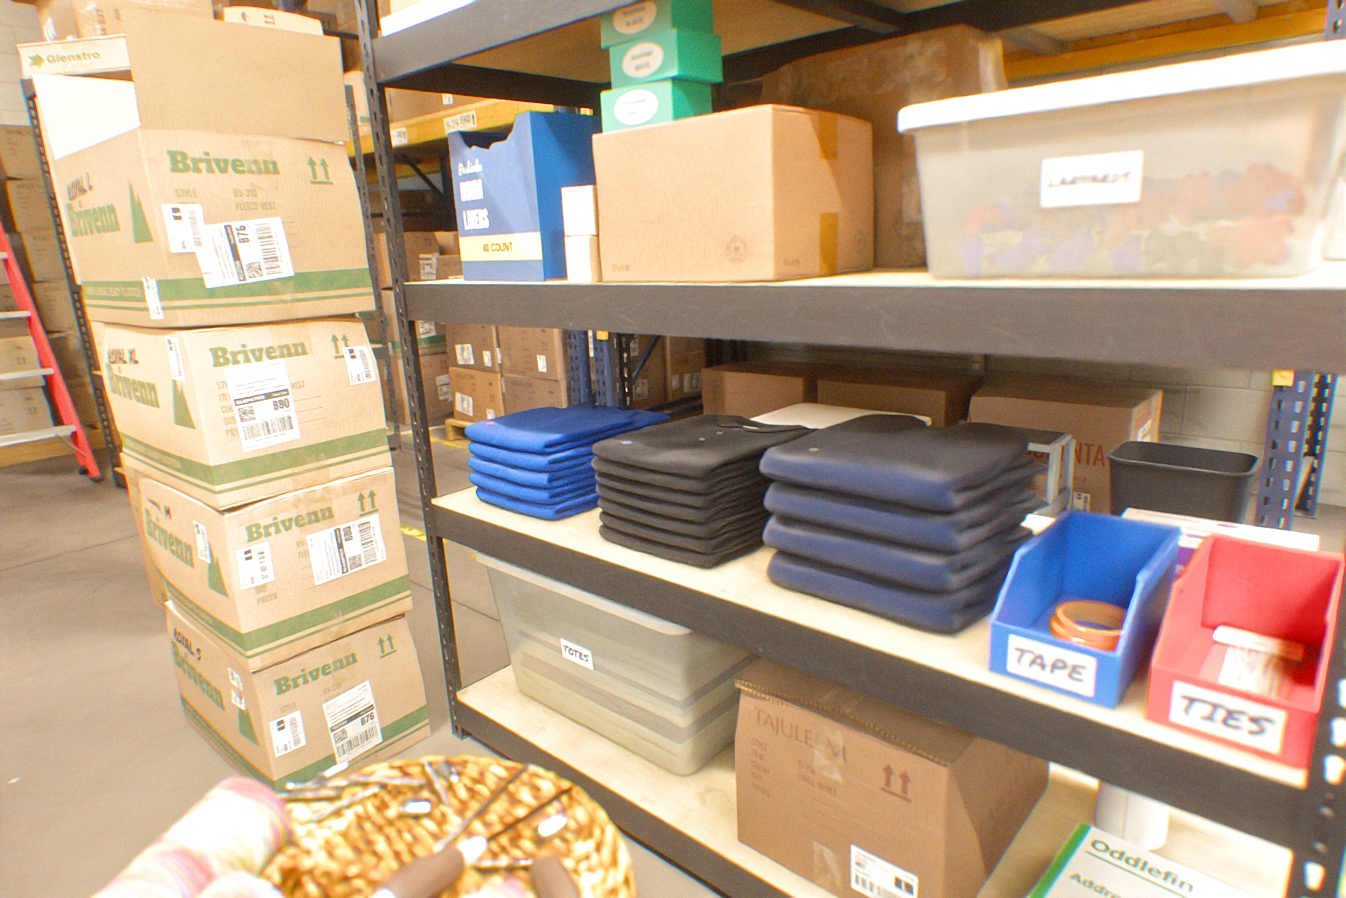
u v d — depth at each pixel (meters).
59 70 2.006
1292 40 2.763
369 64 1.475
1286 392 2.018
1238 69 0.693
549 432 1.588
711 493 1.264
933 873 1.089
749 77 1.644
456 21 1.290
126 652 2.313
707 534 1.266
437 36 1.330
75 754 1.843
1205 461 2.434
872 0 1.298
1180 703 0.822
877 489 1.045
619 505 1.398
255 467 1.478
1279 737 0.769
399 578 1.719
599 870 0.731
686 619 1.243
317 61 1.443
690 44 1.093
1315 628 0.949
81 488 4.033
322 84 1.458
